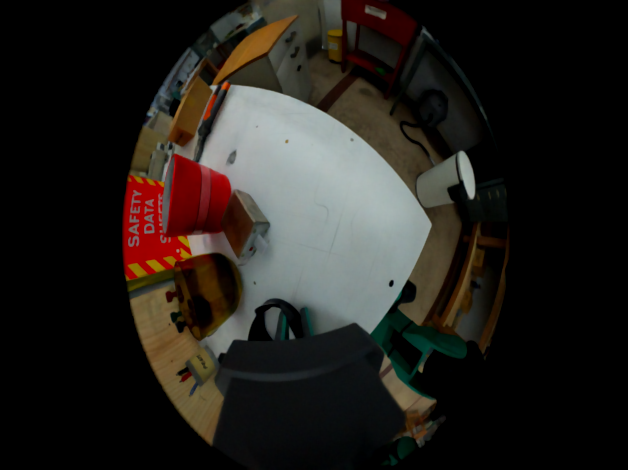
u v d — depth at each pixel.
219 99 0.120
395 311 0.355
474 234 0.531
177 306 0.194
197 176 0.076
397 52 0.411
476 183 0.330
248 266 0.137
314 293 0.127
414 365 0.181
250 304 0.140
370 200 0.115
